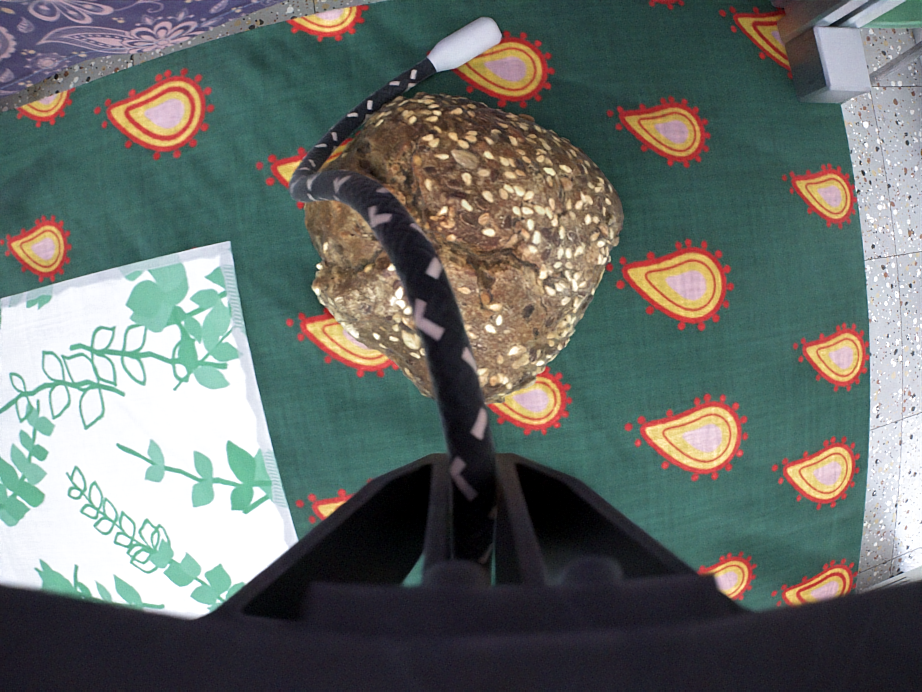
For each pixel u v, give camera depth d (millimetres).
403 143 186
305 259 223
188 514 234
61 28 172
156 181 215
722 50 219
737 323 235
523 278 191
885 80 1035
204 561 237
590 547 77
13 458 226
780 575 254
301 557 66
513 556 62
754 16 217
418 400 233
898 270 1095
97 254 217
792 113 224
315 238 211
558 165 191
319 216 205
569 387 235
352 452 234
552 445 238
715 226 229
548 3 213
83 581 236
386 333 211
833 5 176
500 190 184
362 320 208
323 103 215
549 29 215
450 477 92
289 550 66
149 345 223
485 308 195
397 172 186
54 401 224
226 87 212
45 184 211
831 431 245
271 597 62
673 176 226
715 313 234
